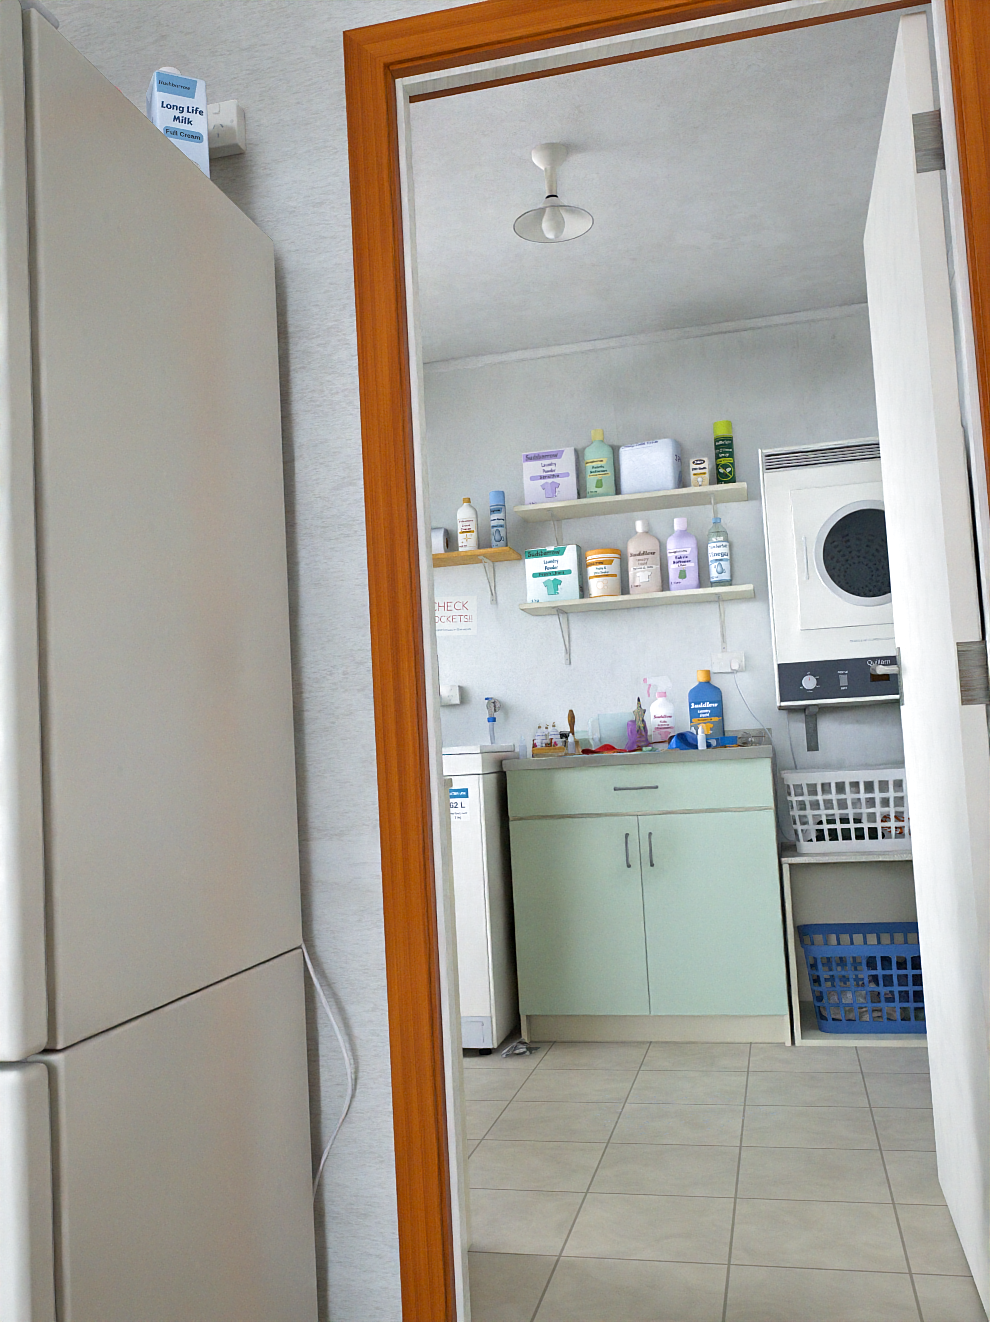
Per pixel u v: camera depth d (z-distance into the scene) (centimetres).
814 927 391.7
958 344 379.6
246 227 166.6
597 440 413.5
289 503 178.6
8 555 109.5
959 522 165.5
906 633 221.7
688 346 423.3
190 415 146.1
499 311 396.5
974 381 158.3
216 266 156.3
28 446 113.3
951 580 165.3
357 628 174.7
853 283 388.9
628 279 375.3
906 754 237.4
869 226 235.0
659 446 405.3
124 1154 120.7
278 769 164.2
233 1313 140.7
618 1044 360.0
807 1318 184.3
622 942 359.2
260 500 164.7
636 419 426.2
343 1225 169.7
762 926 349.5
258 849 156.2
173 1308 127.7
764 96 272.6
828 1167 248.1
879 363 234.9
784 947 353.8
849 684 349.1
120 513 128.6
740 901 351.5
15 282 113.1
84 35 192.5
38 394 116.6
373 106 177.9
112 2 191.5
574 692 425.7
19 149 115.3
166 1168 128.4
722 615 414.2
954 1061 196.6
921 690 205.0
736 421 417.5
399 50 177.4
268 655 163.6
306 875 174.3
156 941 129.7
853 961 387.3
